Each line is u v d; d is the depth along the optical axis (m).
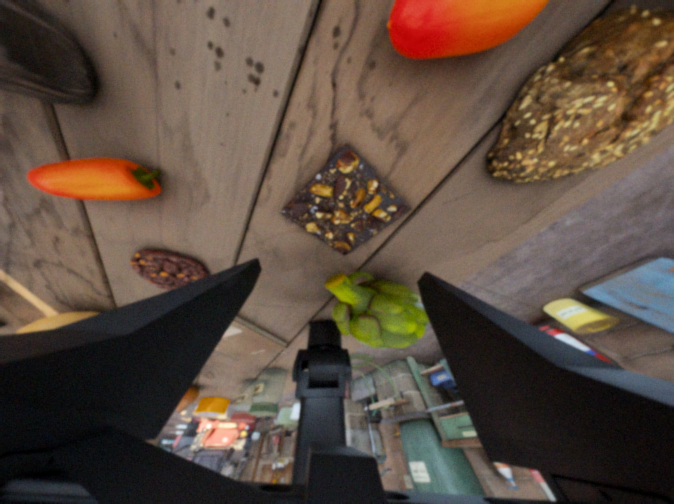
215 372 0.506
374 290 0.211
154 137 0.148
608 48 0.105
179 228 0.203
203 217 0.195
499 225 0.207
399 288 0.207
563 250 1.108
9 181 0.168
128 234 0.207
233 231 0.207
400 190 0.179
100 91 0.129
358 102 0.135
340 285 0.184
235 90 0.130
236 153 0.156
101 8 0.106
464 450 1.708
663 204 0.918
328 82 0.128
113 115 0.138
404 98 0.134
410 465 1.546
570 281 1.300
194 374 0.062
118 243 0.215
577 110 0.118
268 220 0.199
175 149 0.153
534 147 0.137
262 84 0.128
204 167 0.163
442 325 0.074
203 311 0.058
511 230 0.212
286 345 0.387
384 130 0.147
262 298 0.289
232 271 0.072
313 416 0.190
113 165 0.136
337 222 0.187
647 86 0.105
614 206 0.922
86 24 0.110
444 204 0.189
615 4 0.109
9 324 0.329
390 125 0.145
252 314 0.319
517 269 1.211
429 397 1.730
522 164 0.145
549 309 1.470
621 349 1.260
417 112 0.140
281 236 0.212
